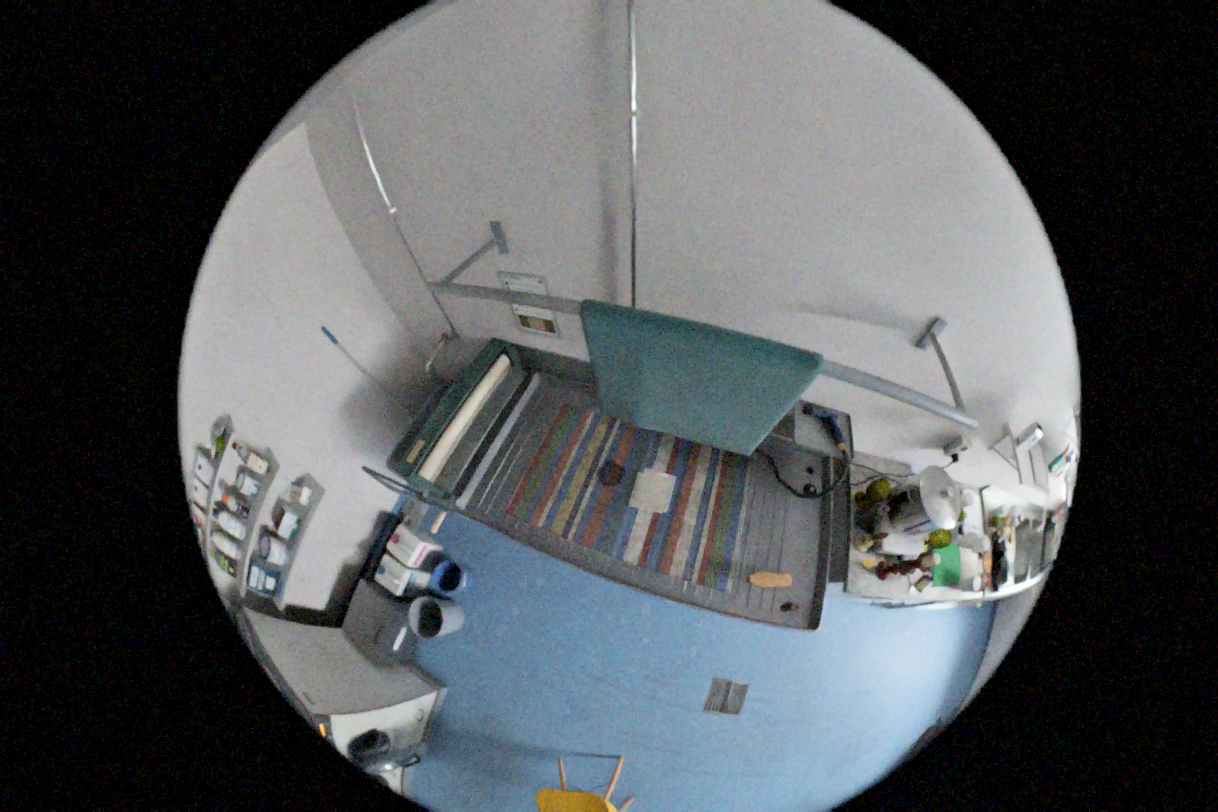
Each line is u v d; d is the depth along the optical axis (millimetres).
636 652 1378
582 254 816
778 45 249
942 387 684
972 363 562
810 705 1084
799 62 265
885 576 787
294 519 879
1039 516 665
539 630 1440
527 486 1153
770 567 965
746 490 1131
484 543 1724
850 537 902
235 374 588
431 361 1312
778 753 911
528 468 1198
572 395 1425
